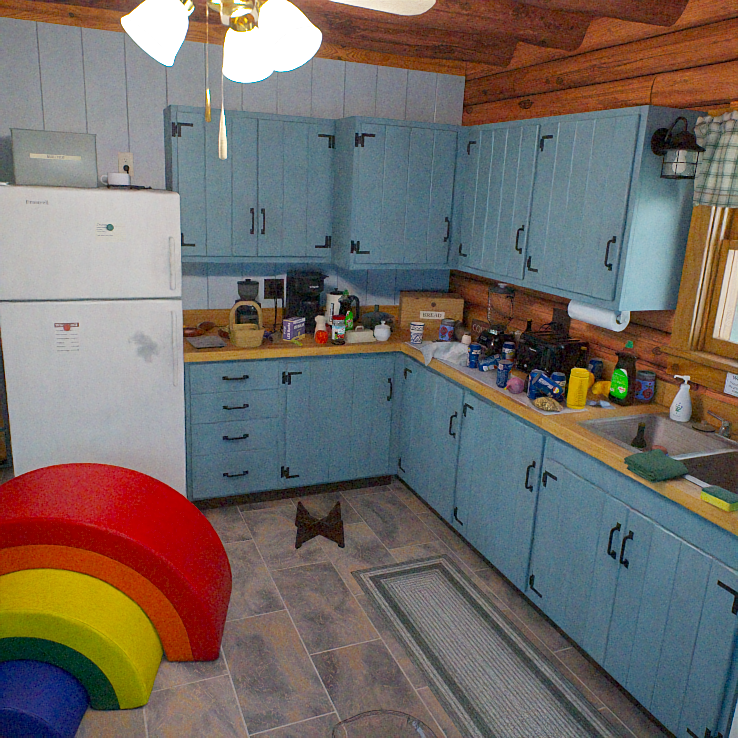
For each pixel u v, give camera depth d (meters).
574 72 3.278
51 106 3.354
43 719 2.026
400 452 3.897
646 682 2.220
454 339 3.911
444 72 4.119
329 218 3.742
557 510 2.598
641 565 2.211
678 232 2.681
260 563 3.178
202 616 2.449
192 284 3.847
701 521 2.007
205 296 3.893
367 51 3.904
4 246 2.793
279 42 1.502
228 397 3.455
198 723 2.226
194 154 3.362
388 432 3.887
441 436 3.428
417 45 3.494
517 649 2.657
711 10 2.568
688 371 2.726
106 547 2.344
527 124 3.133
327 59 3.818
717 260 2.638
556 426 2.537
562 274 2.933
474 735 2.224
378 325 3.777
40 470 2.718
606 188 2.665
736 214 2.607
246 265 3.940
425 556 3.312
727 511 1.891
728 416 2.562
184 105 3.589
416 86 4.063
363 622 2.786
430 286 4.453
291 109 3.811
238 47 1.681
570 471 2.522
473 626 2.786
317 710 2.307
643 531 2.194
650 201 2.585
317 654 2.582
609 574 2.353
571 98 3.305
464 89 4.199
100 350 3.047
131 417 3.179
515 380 2.858
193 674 2.445
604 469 2.376
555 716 2.326
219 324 3.945
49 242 2.854
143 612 2.431
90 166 3.036
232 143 3.419
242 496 3.730
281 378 3.565
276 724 2.239
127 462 3.227
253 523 3.546
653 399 2.899
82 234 2.896
